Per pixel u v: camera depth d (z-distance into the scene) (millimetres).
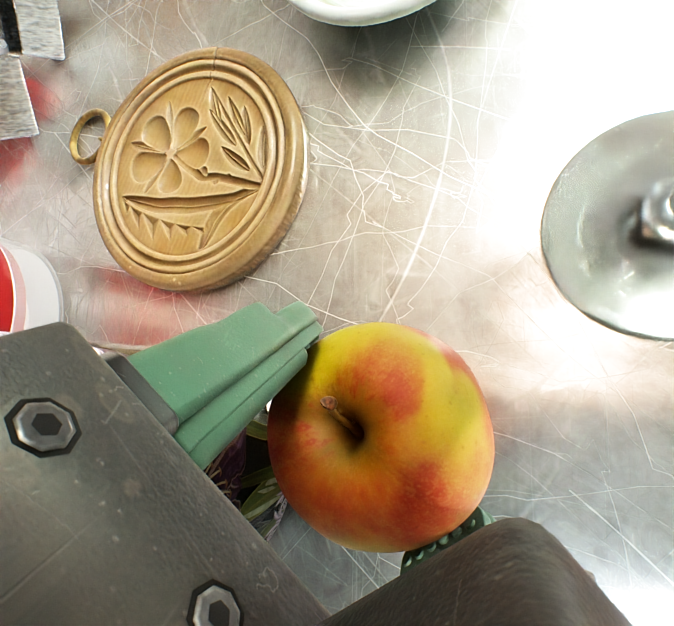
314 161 174
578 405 135
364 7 147
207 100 184
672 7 138
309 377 110
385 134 165
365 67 171
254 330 83
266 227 166
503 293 145
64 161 222
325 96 176
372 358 104
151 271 182
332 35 178
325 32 179
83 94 222
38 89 234
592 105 143
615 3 144
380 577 149
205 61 184
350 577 152
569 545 132
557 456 135
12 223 230
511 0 155
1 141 240
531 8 153
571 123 144
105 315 202
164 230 184
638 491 127
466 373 111
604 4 145
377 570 149
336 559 154
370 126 168
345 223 167
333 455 106
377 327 113
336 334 117
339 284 165
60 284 213
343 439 109
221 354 70
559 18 149
